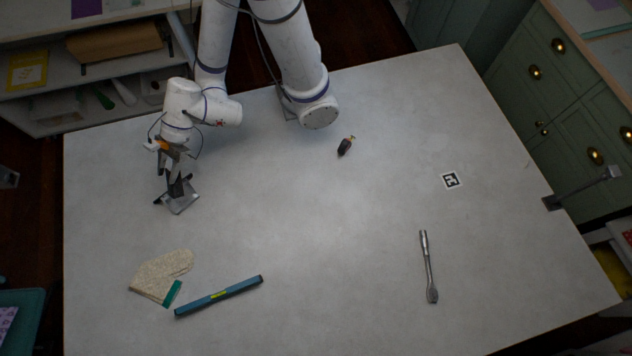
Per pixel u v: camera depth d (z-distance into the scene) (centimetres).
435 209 128.4
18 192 204.7
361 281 116.8
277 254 120.1
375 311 112.9
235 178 132.1
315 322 111.1
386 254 120.9
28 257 188.7
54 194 204.7
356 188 131.4
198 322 110.4
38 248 190.9
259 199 128.7
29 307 136.7
